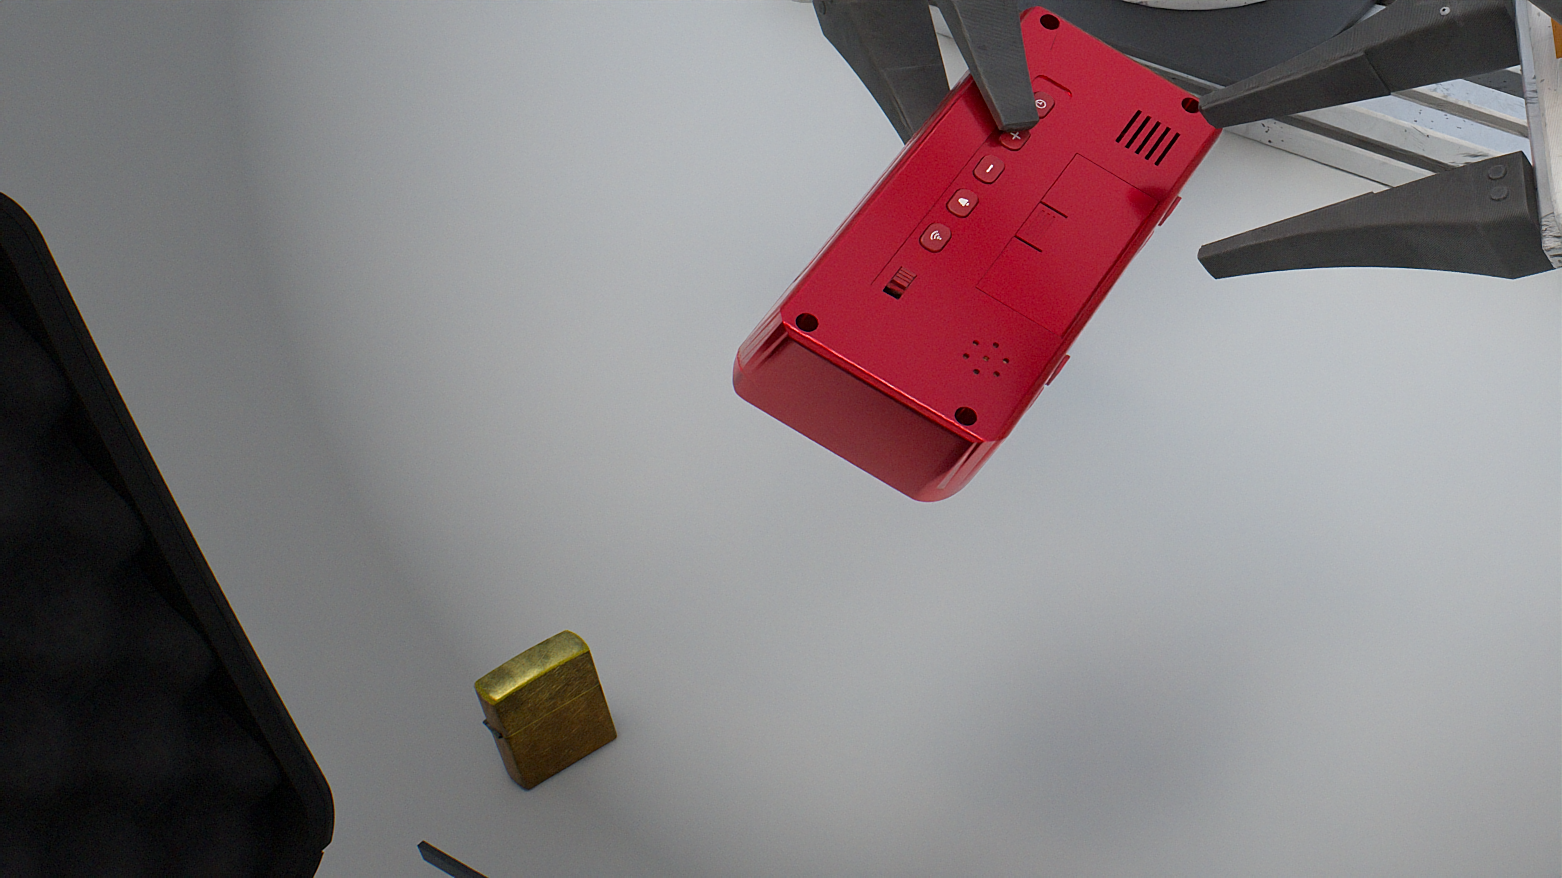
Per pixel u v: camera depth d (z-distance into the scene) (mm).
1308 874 805
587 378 983
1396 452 961
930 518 929
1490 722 857
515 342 998
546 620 883
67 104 1113
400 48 1152
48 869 591
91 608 585
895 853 808
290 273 1026
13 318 552
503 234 1050
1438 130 1056
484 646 872
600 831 810
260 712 635
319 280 1024
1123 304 1025
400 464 942
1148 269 1042
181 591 603
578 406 970
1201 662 877
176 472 933
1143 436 966
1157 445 962
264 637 870
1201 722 855
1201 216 1069
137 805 611
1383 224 620
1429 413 978
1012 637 884
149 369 977
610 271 1034
